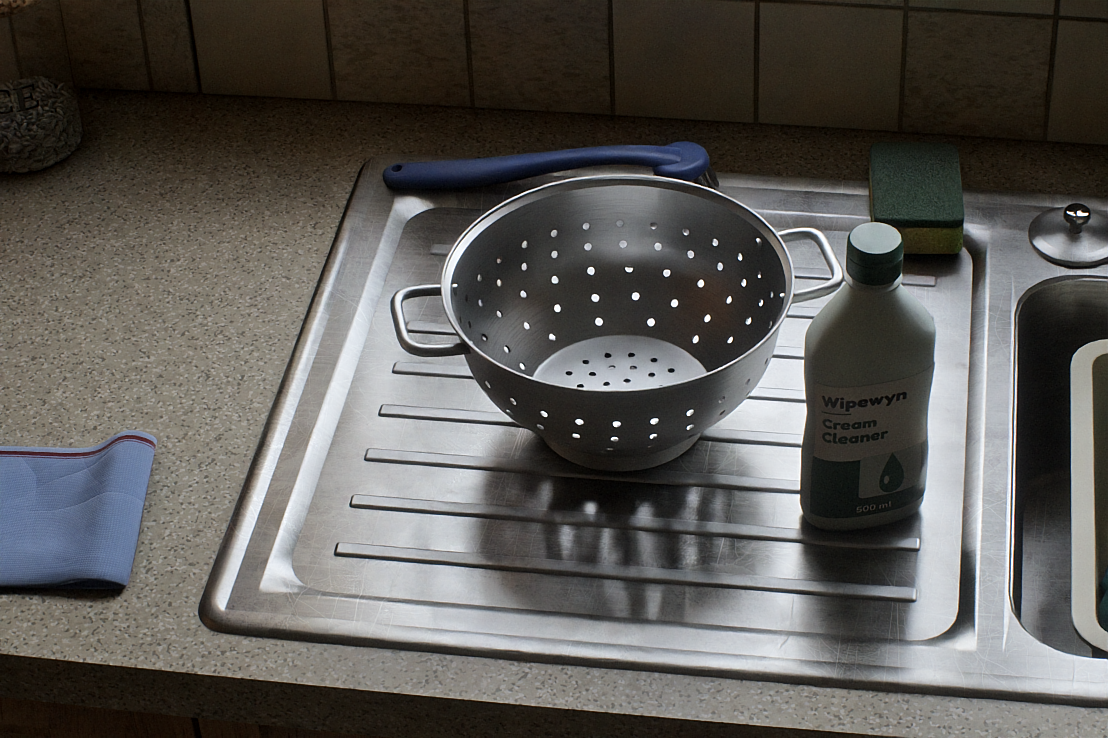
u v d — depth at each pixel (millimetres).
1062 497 1810
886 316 1446
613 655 1466
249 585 1526
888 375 1469
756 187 1830
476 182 1828
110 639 1497
